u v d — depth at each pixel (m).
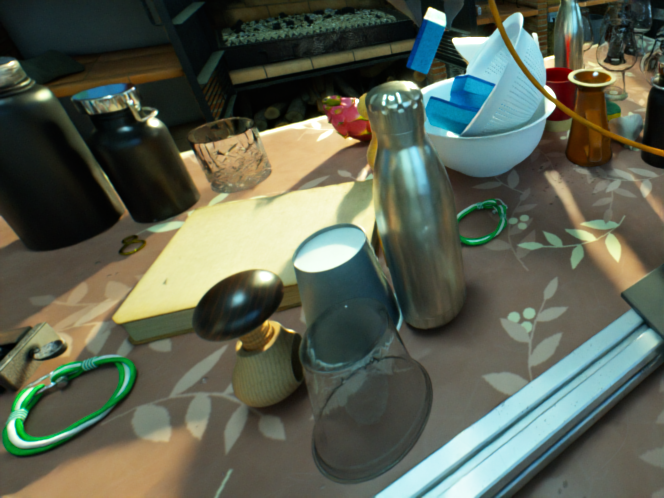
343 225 0.375
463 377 0.354
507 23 0.655
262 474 0.291
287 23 2.149
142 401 0.334
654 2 1.555
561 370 0.319
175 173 0.536
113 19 2.032
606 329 0.351
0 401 0.333
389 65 2.783
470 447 0.271
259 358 0.309
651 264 0.474
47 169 0.460
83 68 1.782
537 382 0.310
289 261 0.431
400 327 0.398
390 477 0.290
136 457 0.299
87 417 0.314
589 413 0.312
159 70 1.802
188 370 0.358
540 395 0.302
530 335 0.391
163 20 1.327
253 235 0.466
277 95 2.241
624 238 0.513
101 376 0.352
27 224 0.465
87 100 0.458
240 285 0.293
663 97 0.611
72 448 0.304
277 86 2.247
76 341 0.381
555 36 0.894
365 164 0.664
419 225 0.326
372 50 2.342
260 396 0.311
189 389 0.343
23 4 1.829
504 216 0.533
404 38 2.487
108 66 1.845
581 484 0.287
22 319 0.401
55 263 0.467
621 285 0.446
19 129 0.435
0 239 0.500
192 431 0.315
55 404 0.331
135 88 0.496
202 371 0.357
